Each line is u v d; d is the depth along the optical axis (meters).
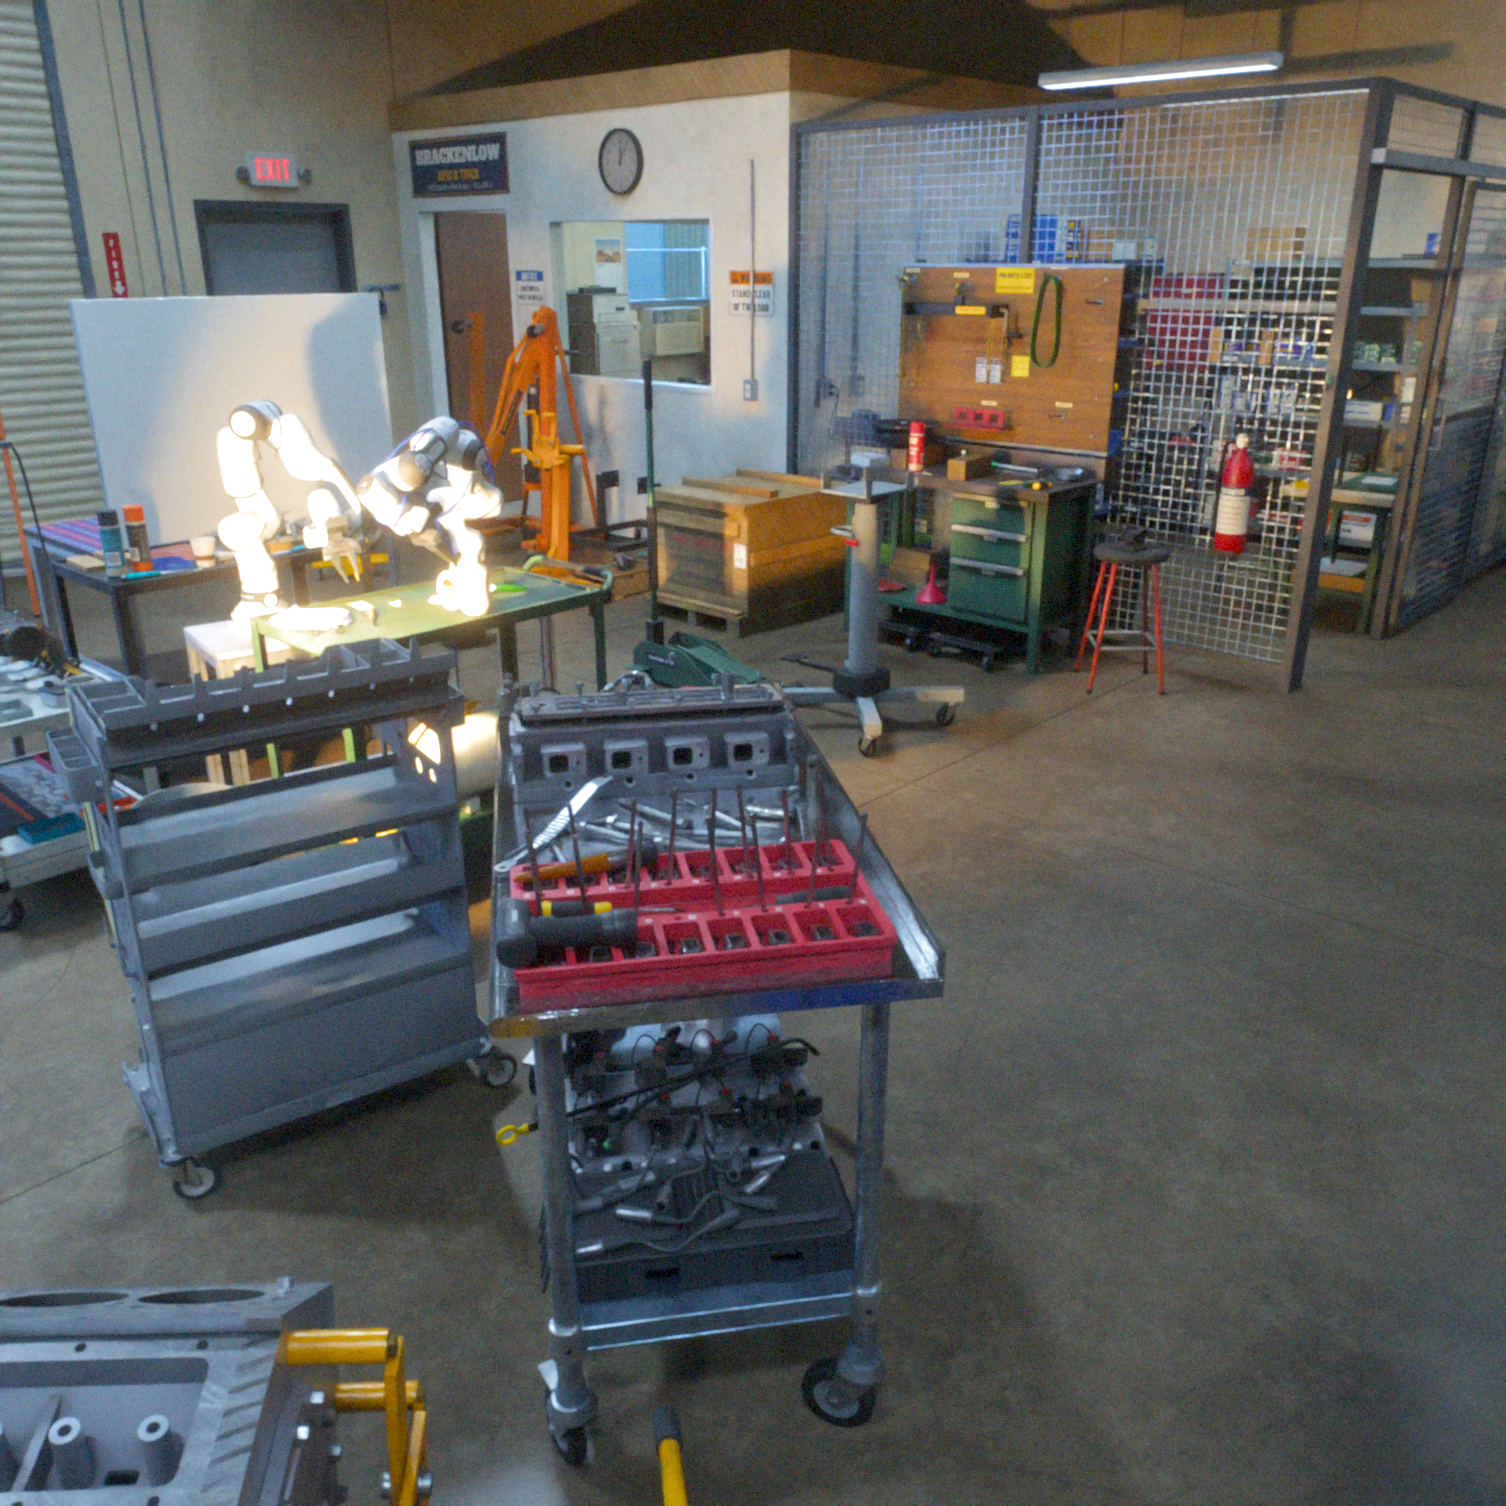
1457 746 5.200
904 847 4.318
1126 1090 3.064
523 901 1.818
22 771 4.279
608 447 8.462
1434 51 7.766
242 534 3.948
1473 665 6.221
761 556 6.604
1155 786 4.811
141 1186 2.751
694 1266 2.063
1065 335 5.992
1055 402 6.116
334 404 5.446
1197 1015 3.365
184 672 6.129
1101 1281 2.495
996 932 3.777
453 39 9.287
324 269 9.151
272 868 2.931
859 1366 2.105
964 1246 2.583
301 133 8.667
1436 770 4.959
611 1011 1.730
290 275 8.985
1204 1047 3.230
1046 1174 2.785
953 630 6.804
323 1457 1.089
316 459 3.949
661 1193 2.127
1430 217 8.010
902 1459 2.127
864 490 5.018
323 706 2.529
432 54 9.200
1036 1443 2.155
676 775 2.401
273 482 5.335
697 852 2.076
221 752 2.466
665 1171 2.238
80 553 5.211
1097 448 6.034
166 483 5.022
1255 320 8.879
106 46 7.705
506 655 4.446
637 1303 2.042
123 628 4.348
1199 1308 2.431
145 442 4.928
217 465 5.150
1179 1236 2.609
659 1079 2.454
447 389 9.953
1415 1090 3.063
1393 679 6.018
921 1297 2.457
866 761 5.050
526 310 8.651
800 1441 2.159
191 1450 0.912
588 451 8.606
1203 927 3.805
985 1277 2.505
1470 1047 3.229
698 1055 2.485
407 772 2.996
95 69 7.693
